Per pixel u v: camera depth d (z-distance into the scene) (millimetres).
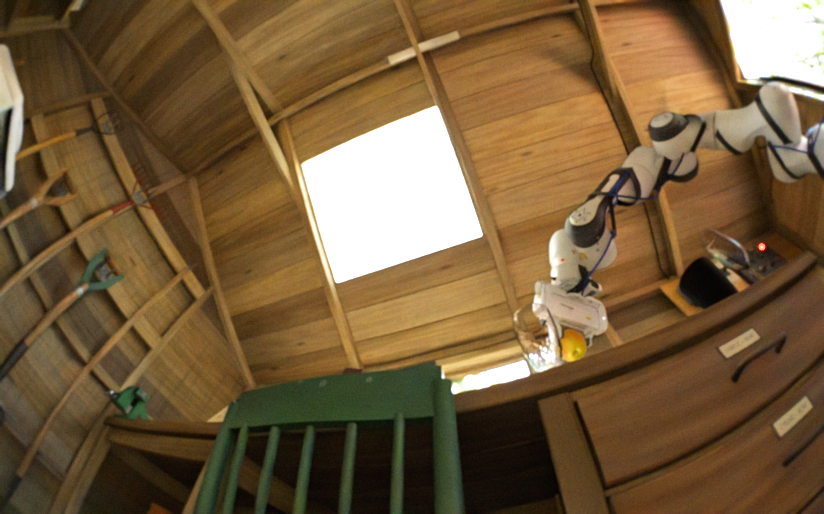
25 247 492
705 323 315
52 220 632
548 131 1126
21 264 464
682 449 216
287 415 353
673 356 324
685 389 267
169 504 737
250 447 485
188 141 1304
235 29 947
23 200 485
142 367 895
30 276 491
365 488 547
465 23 1101
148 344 948
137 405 703
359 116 1265
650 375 307
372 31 1088
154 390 935
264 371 1465
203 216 1473
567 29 1063
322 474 520
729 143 503
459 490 244
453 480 250
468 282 1232
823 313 189
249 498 714
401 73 1216
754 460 151
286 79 1189
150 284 1081
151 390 921
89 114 809
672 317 930
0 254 367
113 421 618
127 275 970
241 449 335
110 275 847
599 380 348
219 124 1282
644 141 1014
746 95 832
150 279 1087
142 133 1143
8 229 400
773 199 874
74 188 682
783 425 150
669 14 939
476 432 407
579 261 701
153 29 802
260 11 917
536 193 1156
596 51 1005
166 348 1071
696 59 941
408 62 1206
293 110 1246
